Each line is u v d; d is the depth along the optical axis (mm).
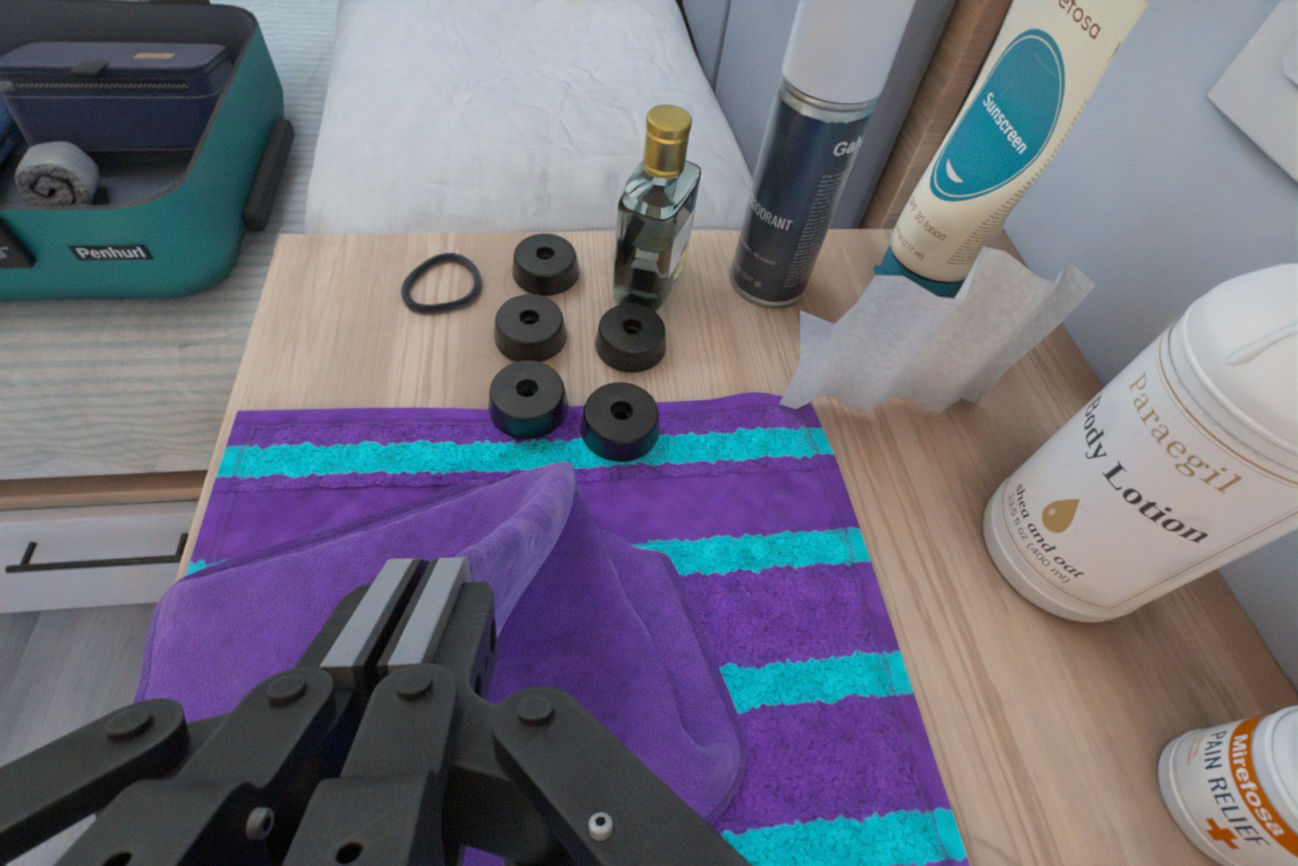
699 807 218
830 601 271
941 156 340
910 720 247
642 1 815
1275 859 209
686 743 215
